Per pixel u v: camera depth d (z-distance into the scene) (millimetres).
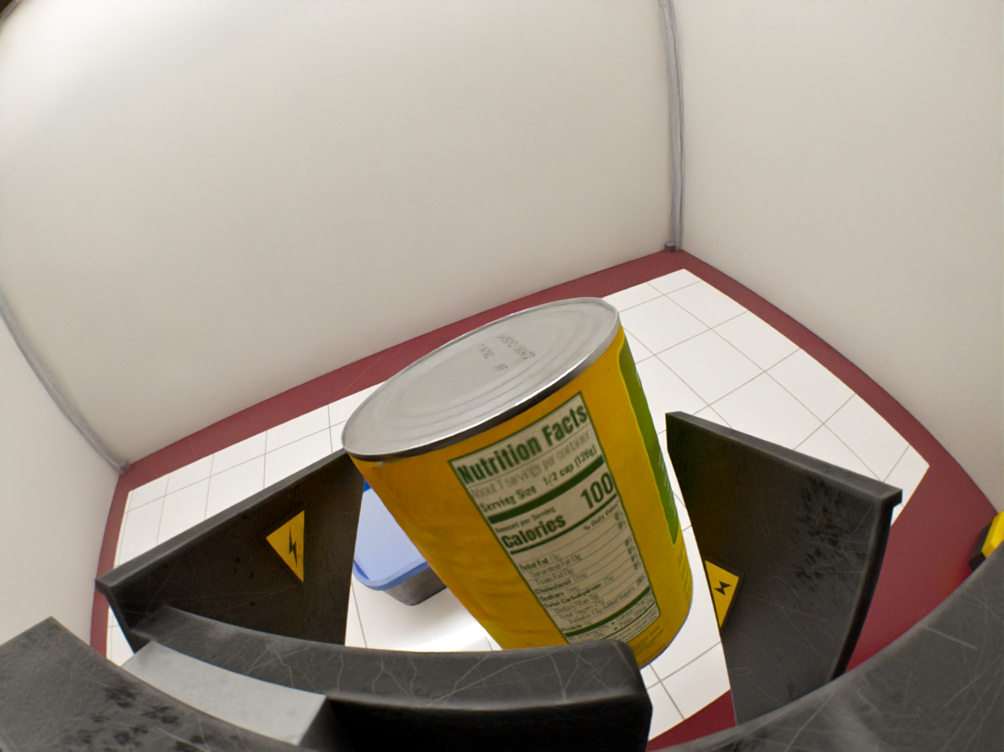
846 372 469
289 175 471
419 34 416
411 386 108
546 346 90
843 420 410
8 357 295
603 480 76
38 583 229
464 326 713
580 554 77
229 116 381
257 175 450
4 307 279
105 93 249
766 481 52
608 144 623
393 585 299
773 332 561
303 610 60
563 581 79
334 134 464
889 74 213
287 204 495
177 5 230
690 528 370
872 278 394
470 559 79
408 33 410
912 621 197
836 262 450
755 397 476
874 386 435
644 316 646
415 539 86
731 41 414
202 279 494
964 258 229
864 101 275
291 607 57
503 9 425
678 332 601
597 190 673
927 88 171
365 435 89
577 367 70
